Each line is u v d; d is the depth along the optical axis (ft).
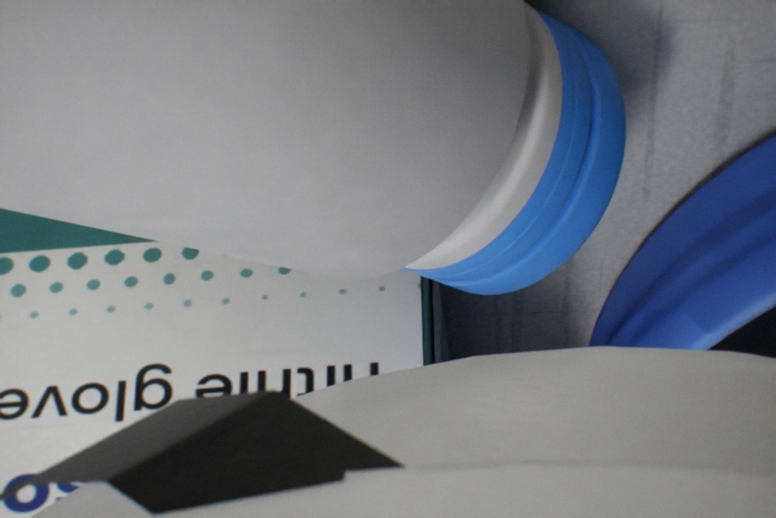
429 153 0.751
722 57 0.929
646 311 0.972
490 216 0.815
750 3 0.901
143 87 0.651
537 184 0.817
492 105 0.766
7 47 0.611
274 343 0.937
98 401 0.928
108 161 0.671
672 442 0.254
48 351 0.948
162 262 0.973
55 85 0.632
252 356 0.934
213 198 0.712
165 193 0.700
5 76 0.619
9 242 0.991
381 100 0.722
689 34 0.917
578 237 0.846
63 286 0.971
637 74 0.938
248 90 0.679
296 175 0.719
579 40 0.856
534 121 0.810
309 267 0.795
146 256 0.976
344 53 0.702
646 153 0.984
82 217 0.714
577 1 0.898
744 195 0.957
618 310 1.037
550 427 0.261
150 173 0.685
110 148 0.666
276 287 0.956
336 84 0.704
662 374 0.281
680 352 0.299
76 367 0.941
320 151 0.716
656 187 1.006
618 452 0.252
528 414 0.266
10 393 0.936
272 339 0.938
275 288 0.956
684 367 0.286
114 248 0.981
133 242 0.982
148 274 0.969
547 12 0.904
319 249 0.770
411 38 0.726
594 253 1.049
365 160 0.732
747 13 0.906
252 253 0.770
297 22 0.682
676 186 1.005
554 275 1.064
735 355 0.299
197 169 0.693
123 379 0.934
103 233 0.987
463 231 0.821
